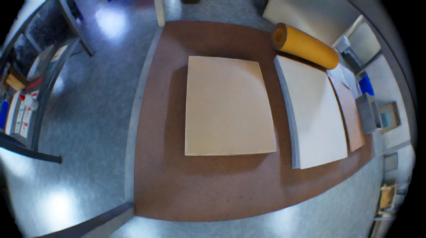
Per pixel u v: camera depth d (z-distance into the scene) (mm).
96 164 492
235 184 370
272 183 375
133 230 412
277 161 400
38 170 377
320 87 483
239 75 447
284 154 410
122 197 462
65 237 58
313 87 474
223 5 1028
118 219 221
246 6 1084
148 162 371
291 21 838
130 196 340
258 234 445
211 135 371
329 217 451
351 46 1382
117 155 521
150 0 1031
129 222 424
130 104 605
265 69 526
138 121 421
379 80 777
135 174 355
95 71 661
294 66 500
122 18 886
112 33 799
